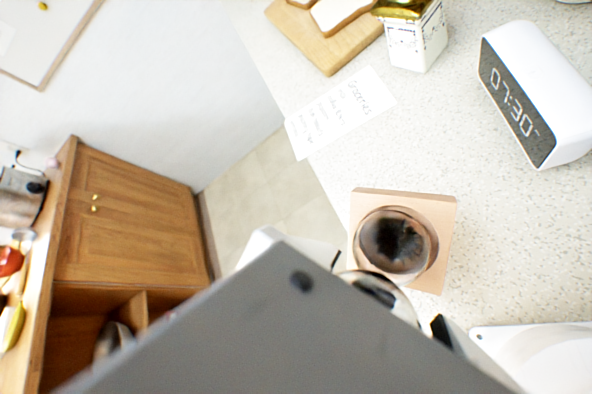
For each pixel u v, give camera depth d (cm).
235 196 178.1
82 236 107.0
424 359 5.4
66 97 113.2
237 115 156.6
